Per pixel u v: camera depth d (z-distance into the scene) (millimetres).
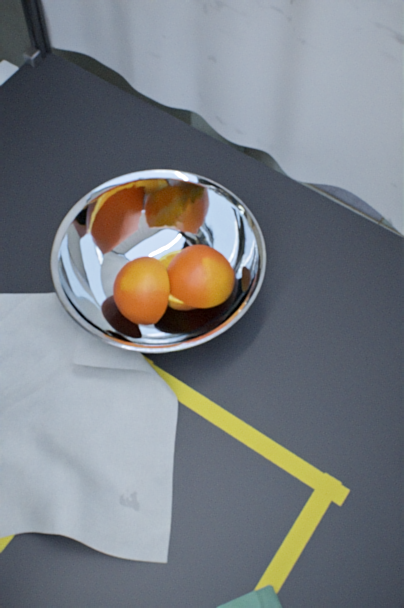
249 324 936
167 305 948
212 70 999
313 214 1015
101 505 809
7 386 889
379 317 940
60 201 1026
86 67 1416
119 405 884
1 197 1030
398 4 770
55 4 1095
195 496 834
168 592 787
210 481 842
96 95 1118
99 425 871
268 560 802
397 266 975
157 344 895
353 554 804
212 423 875
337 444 862
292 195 1030
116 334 896
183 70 1044
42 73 1140
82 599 784
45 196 1030
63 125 1091
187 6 953
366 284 963
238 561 801
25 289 961
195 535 814
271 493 836
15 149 1070
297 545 809
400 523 820
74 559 803
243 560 802
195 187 945
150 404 885
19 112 1103
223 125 1061
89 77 1136
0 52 1566
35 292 959
